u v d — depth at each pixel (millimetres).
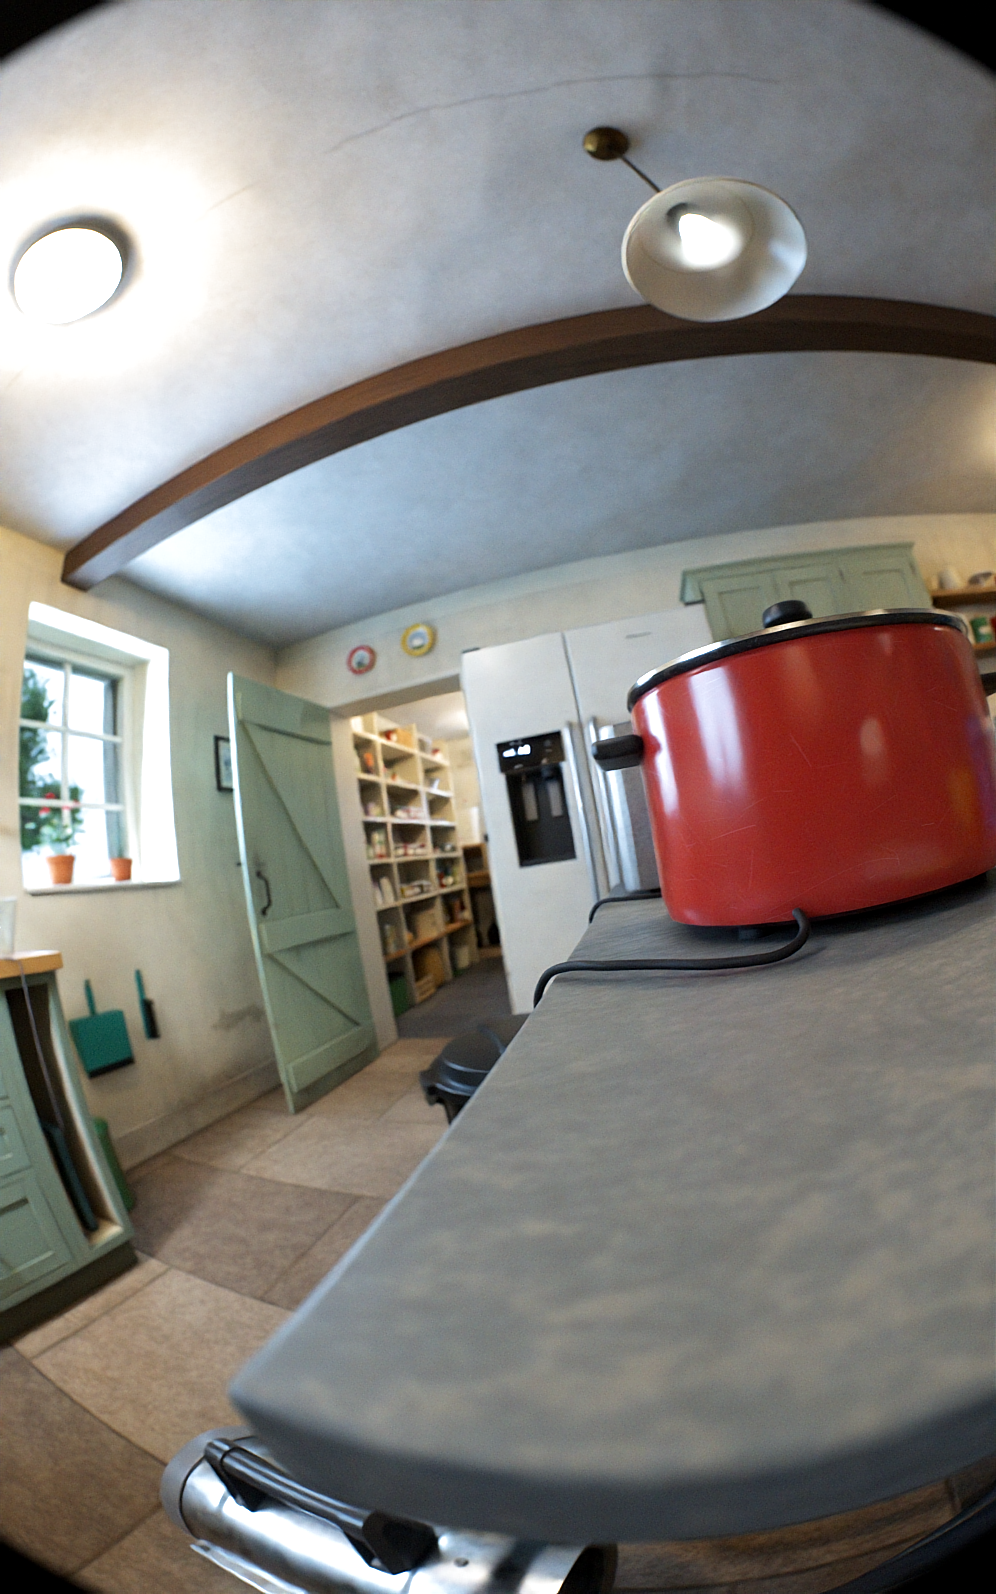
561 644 1951
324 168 592
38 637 1816
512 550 2576
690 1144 114
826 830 277
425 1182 117
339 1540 149
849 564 2075
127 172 411
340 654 3107
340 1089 2397
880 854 263
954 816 252
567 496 2156
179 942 2140
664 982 274
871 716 268
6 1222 635
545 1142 131
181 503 1530
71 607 1761
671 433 1754
